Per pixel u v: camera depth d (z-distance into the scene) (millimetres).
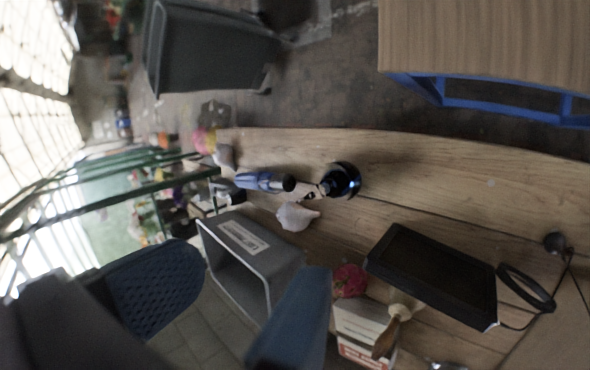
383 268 242
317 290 57
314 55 1177
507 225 211
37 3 1906
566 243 151
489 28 144
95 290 52
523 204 191
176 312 85
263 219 632
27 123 2520
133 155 4136
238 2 1458
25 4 1501
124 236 3989
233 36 933
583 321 123
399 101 940
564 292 150
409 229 320
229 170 694
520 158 183
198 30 789
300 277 65
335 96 1180
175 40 758
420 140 273
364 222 384
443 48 190
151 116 4899
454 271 233
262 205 612
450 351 307
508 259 216
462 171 243
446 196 268
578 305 132
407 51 221
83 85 7138
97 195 3920
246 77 1256
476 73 176
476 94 683
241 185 579
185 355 970
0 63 1433
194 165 2349
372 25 880
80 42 6087
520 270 203
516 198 197
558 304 156
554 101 456
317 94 1261
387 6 211
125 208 3928
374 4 823
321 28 1074
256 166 574
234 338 1124
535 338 181
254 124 1795
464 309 176
